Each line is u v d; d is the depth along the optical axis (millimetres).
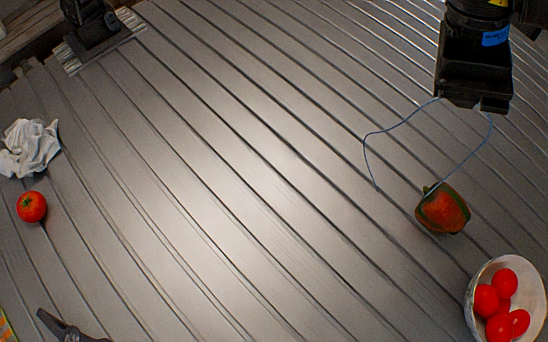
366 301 477
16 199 530
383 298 476
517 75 719
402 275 493
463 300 472
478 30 221
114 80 663
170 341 440
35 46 1673
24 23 1331
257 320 460
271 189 556
